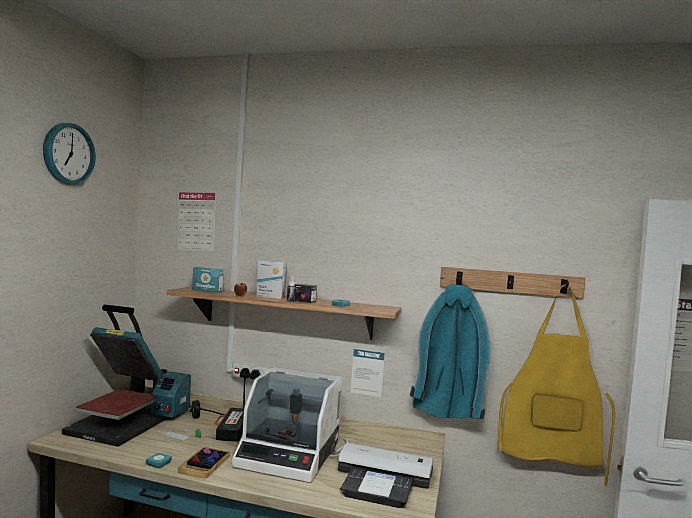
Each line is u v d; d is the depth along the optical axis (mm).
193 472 1799
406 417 2235
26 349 1954
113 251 2411
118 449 1970
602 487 2031
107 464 1867
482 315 2052
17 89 1827
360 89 2239
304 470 1816
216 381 2477
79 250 2195
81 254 2209
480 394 2029
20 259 1900
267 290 2263
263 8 1863
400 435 2223
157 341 2558
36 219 1959
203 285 2362
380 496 1683
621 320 1993
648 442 1810
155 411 2292
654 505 1813
